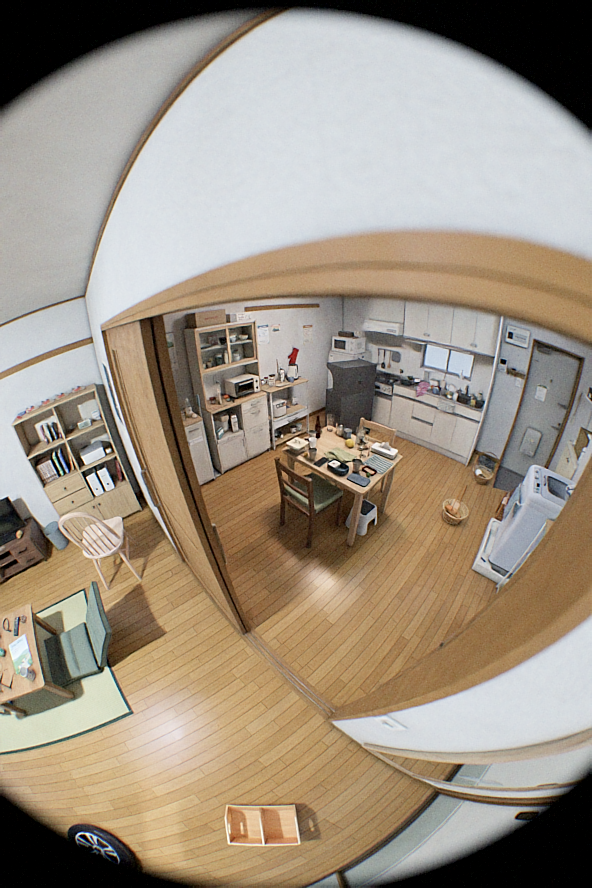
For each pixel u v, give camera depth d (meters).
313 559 2.189
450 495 2.730
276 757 0.834
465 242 0.076
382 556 2.148
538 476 1.517
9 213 0.201
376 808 0.419
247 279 0.193
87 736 0.693
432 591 1.768
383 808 0.406
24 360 1.559
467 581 1.769
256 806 0.489
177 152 0.180
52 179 0.193
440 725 0.235
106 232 0.559
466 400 3.214
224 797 0.549
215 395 3.235
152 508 2.486
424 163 0.067
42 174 0.157
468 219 0.073
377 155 0.079
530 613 0.131
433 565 1.983
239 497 2.938
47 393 1.844
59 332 1.720
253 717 1.080
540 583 0.144
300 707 1.138
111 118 0.110
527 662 0.111
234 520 2.633
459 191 0.066
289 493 2.337
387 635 1.522
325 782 0.657
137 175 0.277
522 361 2.414
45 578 1.795
